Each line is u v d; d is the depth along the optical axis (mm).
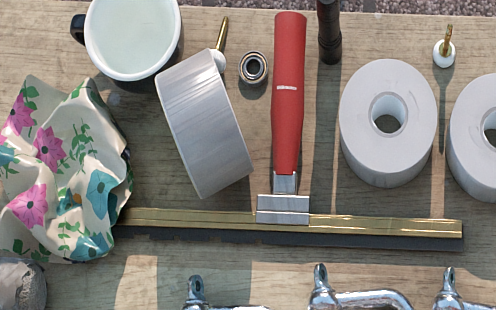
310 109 701
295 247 666
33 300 619
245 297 654
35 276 621
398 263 662
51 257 652
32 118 684
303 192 680
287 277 659
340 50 700
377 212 674
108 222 634
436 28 723
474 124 656
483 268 660
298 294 655
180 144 589
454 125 656
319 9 633
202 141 593
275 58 675
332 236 660
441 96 704
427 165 686
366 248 666
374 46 718
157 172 685
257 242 667
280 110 660
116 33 697
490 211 674
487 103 661
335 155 689
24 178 638
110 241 641
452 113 659
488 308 630
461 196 678
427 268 661
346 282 657
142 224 659
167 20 700
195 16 727
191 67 608
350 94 664
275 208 656
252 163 687
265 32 723
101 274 660
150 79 649
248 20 726
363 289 639
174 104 591
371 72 669
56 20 726
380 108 684
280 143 659
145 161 688
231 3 1635
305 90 706
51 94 683
